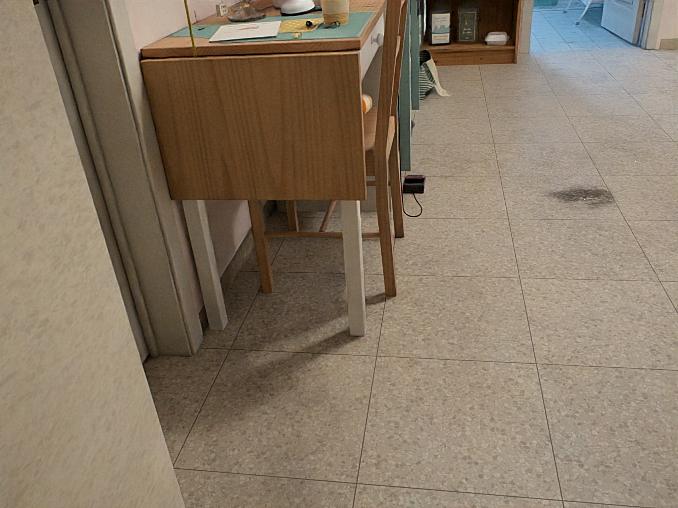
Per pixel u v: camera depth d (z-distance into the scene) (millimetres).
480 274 1859
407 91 2451
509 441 1279
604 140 2788
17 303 273
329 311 1741
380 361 1533
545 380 1433
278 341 1634
